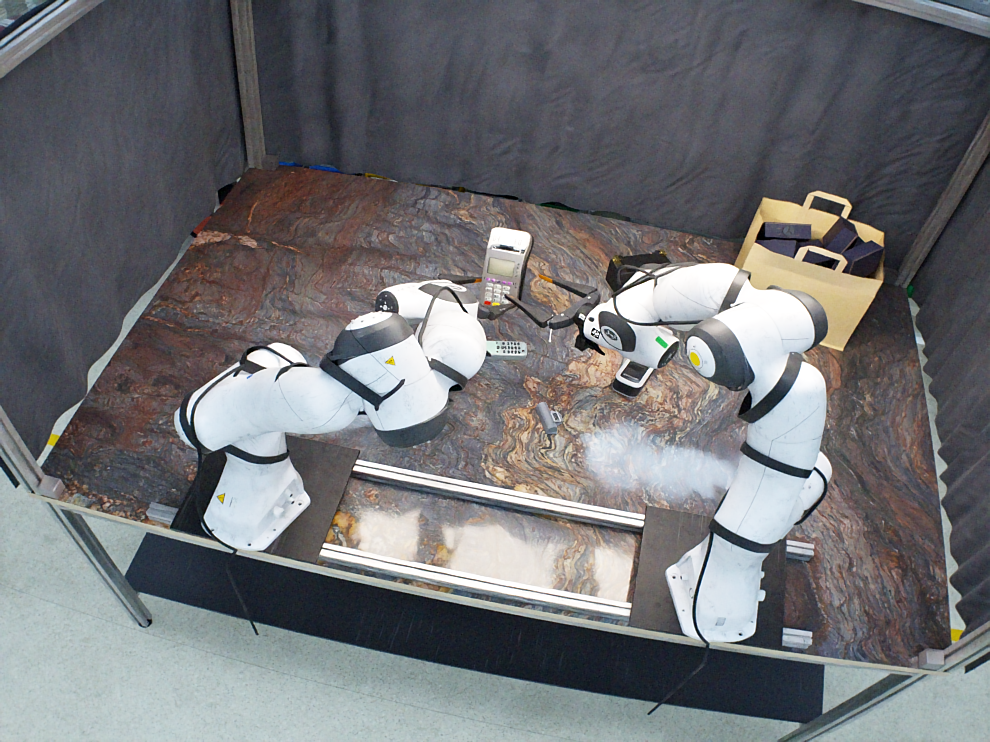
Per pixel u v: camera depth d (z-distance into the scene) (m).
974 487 1.698
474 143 2.292
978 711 2.314
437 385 1.228
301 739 2.163
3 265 1.427
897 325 2.206
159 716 2.159
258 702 2.222
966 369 1.891
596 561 1.664
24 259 1.491
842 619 1.605
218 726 2.161
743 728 2.269
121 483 1.689
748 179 2.200
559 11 1.910
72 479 1.683
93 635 2.297
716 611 1.495
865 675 2.395
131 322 3.134
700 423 1.921
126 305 1.993
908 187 2.101
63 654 2.244
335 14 2.024
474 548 1.664
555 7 1.903
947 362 1.975
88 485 1.678
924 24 1.725
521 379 1.967
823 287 1.989
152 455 1.743
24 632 2.272
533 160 2.289
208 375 1.902
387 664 2.338
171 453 1.751
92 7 1.370
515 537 1.688
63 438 1.749
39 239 1.543
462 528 1.693
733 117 2.066
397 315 1.197
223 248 2.192
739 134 2.094
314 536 1.612
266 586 2.228
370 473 1.728
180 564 2.245
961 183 2.000
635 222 2.633
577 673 2.132
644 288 1.556
